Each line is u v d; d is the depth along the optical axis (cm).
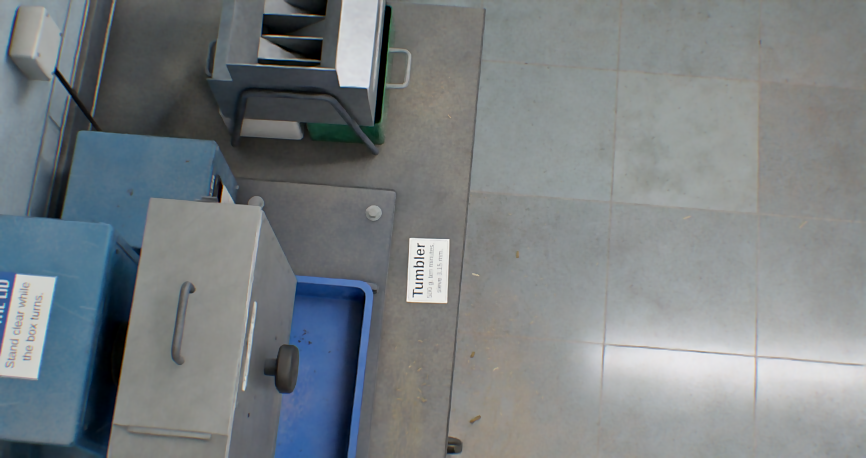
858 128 258.4
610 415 241.1
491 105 261.7
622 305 247.8
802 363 243.4
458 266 186.7
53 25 169.2
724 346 244.8
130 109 195.7
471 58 197.2
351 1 176.2
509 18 267.8
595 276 249.8
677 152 257.6
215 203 138.1
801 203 253.6
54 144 185.5
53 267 139.9
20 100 170.8
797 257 250.1
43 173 181.9
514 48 265.6
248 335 135.7
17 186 172.3
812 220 252.4
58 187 184.5
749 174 255.7
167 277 135.6
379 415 180.0
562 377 243.6
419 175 191.3
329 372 180.6
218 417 130.7
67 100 188.6
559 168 257.0
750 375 242.9
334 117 181.5
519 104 261.6
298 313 183.4
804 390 241.7
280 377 145.2
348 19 175.3
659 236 252.0
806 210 253.1
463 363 244.9
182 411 131.0
